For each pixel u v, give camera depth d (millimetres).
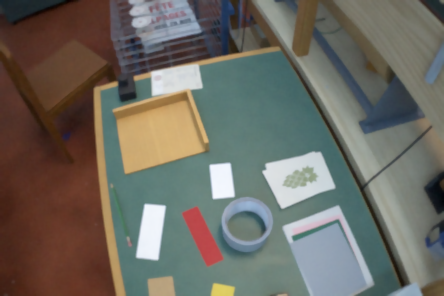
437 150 826
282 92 933
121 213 739
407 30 536
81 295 1458
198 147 830
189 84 952
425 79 510
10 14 2637
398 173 789
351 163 837
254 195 766
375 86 953
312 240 698
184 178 792
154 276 667
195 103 914
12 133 2007
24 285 1460
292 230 713
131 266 678
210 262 684
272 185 770
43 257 1555
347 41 1070
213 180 787
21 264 1523
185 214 743
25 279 1479
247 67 988
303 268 665
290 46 1044
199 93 933
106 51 2406
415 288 546
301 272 664
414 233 700
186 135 850
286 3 1193
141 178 793
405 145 835
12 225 1645
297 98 921
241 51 1601
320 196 761
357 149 829
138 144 837
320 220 723
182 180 789
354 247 686
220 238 713
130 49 2240
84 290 1474
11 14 2643
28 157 1897
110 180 790
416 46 527
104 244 1609
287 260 684
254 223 730
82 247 1596
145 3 1649
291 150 829
